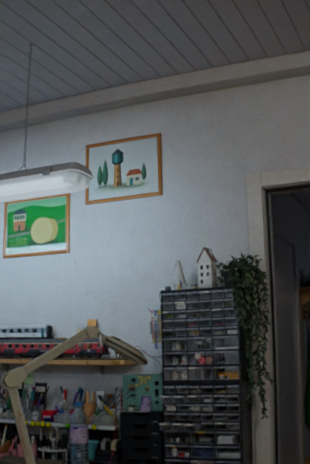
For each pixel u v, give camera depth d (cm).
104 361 290.5
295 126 293.9
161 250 308.5
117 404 281.4
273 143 296.6
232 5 247.6
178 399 273.9
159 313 283.5
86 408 293.0
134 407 281.3
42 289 331.2
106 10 249.8
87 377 310.5
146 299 306.4
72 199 334.8
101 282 318.0
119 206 322.6
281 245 424.9
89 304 318.2
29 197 262.0
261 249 287.1
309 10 251.5
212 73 305.1
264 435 268.7
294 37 274.2
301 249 490.8
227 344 284.6
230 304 279.7
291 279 444.8
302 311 460.8
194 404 266.8
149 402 279.6
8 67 297.8
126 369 303.1
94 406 293.7
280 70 291.6
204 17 257.2
